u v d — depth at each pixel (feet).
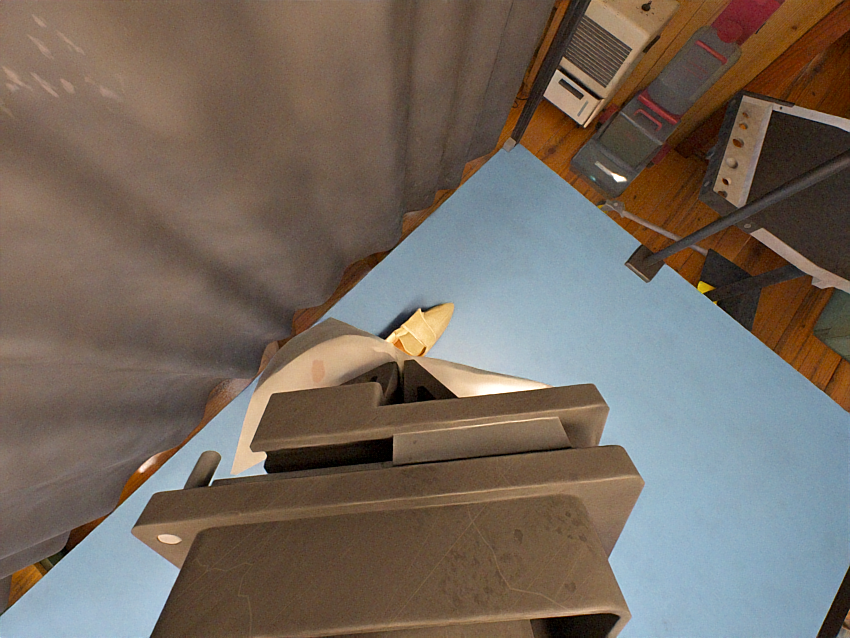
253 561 0.213
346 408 0.289
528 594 0.184
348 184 1.404
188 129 0.720
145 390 1.425
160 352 1.170
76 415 1.150
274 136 0.961
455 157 2.047
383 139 1.259
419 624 0.179
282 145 1.011
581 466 0.224
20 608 1.654
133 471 1.806
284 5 0.730
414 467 0.238
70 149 0.644
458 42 1.248
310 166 1.196
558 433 0.255
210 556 0.219
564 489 0.221
